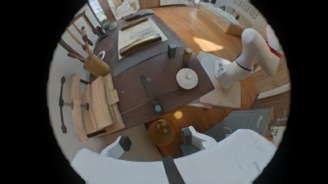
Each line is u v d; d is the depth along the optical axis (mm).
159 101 233
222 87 405
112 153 51
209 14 1347
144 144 589
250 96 1012
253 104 918
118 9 599
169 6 1812
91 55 149
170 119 945
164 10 1644
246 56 160
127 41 286
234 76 284
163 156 786
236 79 287
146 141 663
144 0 1205
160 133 888
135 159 343
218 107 644
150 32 296
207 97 392
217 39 1291
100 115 156
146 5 1515
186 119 945
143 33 296
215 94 396
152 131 759
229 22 968
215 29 1411
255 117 368
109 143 244
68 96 95
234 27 1105
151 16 354
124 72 253
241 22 969
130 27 318
